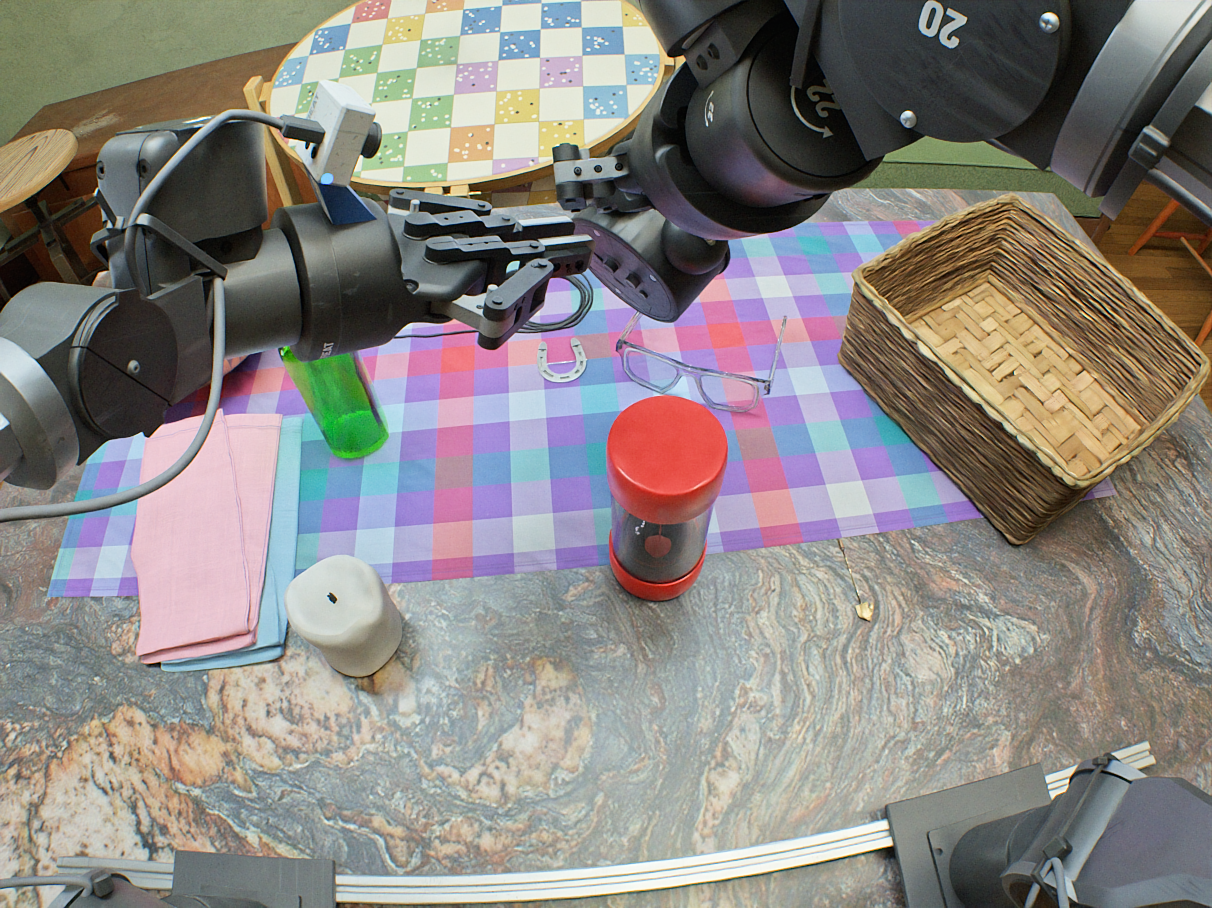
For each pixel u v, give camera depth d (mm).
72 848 415
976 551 566
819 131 197
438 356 707
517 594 555
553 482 616
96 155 1495
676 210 268
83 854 413
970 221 677
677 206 263
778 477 615
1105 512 582
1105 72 111
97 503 200
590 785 466
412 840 441
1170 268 1949
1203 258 1994
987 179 1495
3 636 516
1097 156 123
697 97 228
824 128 197
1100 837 271
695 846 439
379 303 311
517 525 591
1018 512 541
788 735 483
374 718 494
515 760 477
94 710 482
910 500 597
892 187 1512
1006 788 423
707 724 491
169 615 521
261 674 511
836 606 542
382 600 485
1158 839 242
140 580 551
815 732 484
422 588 558
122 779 450
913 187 1513
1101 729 464
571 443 640
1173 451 621
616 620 541
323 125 265
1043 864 274
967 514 587
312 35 995
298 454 633
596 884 408
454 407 667
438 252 334
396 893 401
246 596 532
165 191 226
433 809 454
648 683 510
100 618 533
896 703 493
